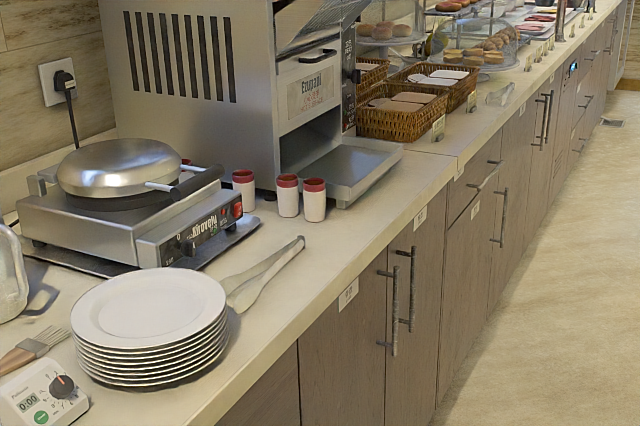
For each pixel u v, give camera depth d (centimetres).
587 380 230.2
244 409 97.4
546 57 262.0
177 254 113.3
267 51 127.4
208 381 88.8
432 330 177.8
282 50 127.8
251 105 133.5
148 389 87.6
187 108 141.0
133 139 127.8
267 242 124.7
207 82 136.2
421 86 192.6
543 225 339.2
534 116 249.9
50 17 142.6
